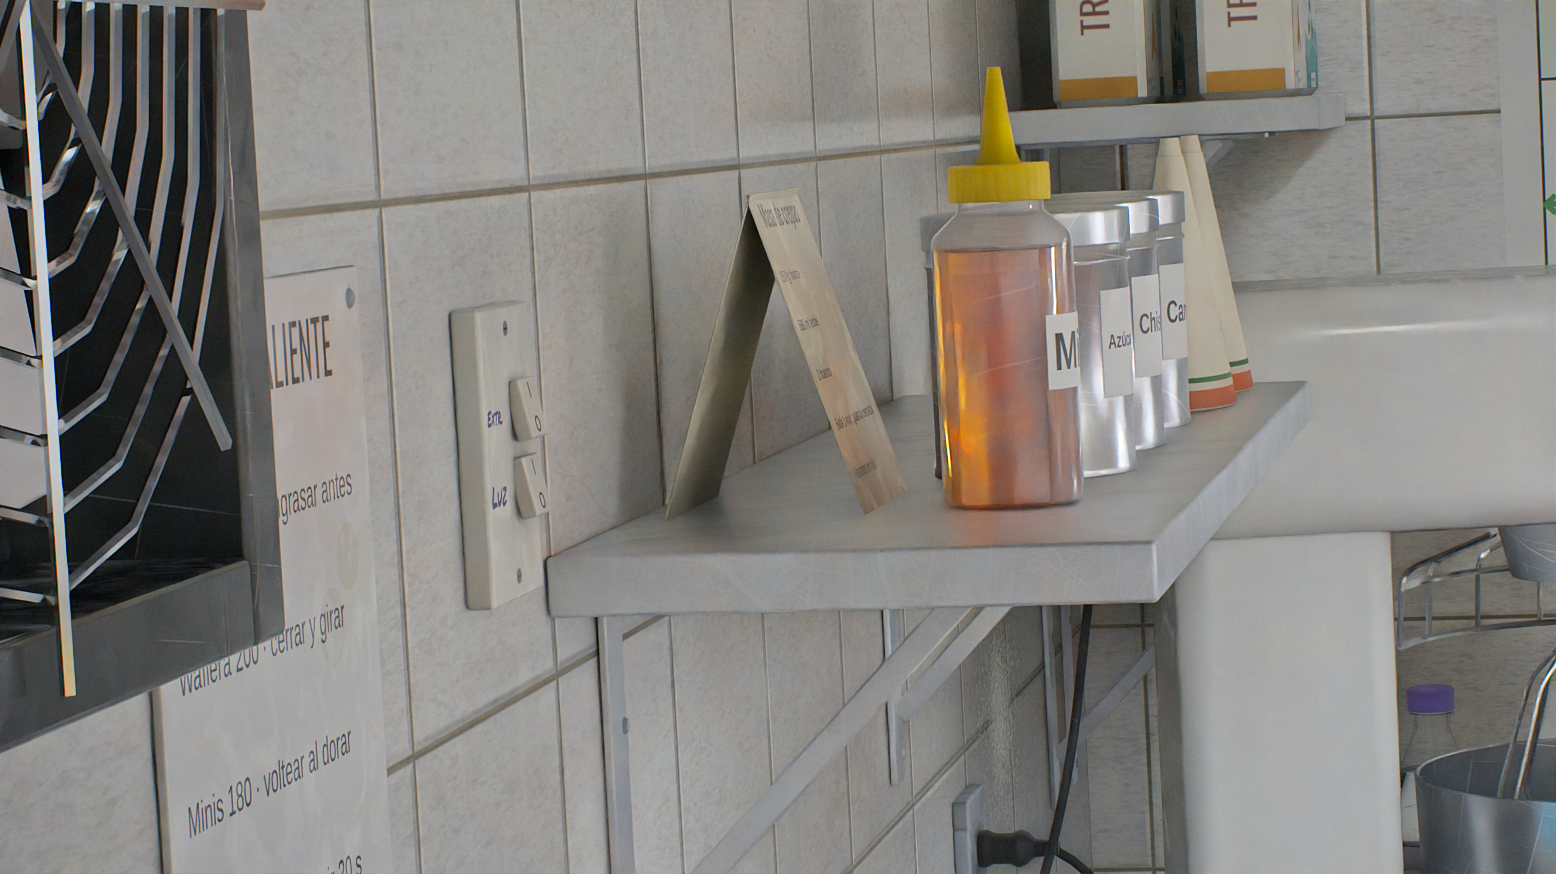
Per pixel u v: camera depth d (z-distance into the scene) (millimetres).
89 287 1040
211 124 1029
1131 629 3181
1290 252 3128
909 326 2454
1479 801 2502
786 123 2106
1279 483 2461
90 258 1040
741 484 1876
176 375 1037
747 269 1738
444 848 1451
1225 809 2496
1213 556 2483
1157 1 2988
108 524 1045
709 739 1878
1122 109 2846
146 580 989
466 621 1489
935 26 2590
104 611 937
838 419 1715
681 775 1819
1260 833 2498
